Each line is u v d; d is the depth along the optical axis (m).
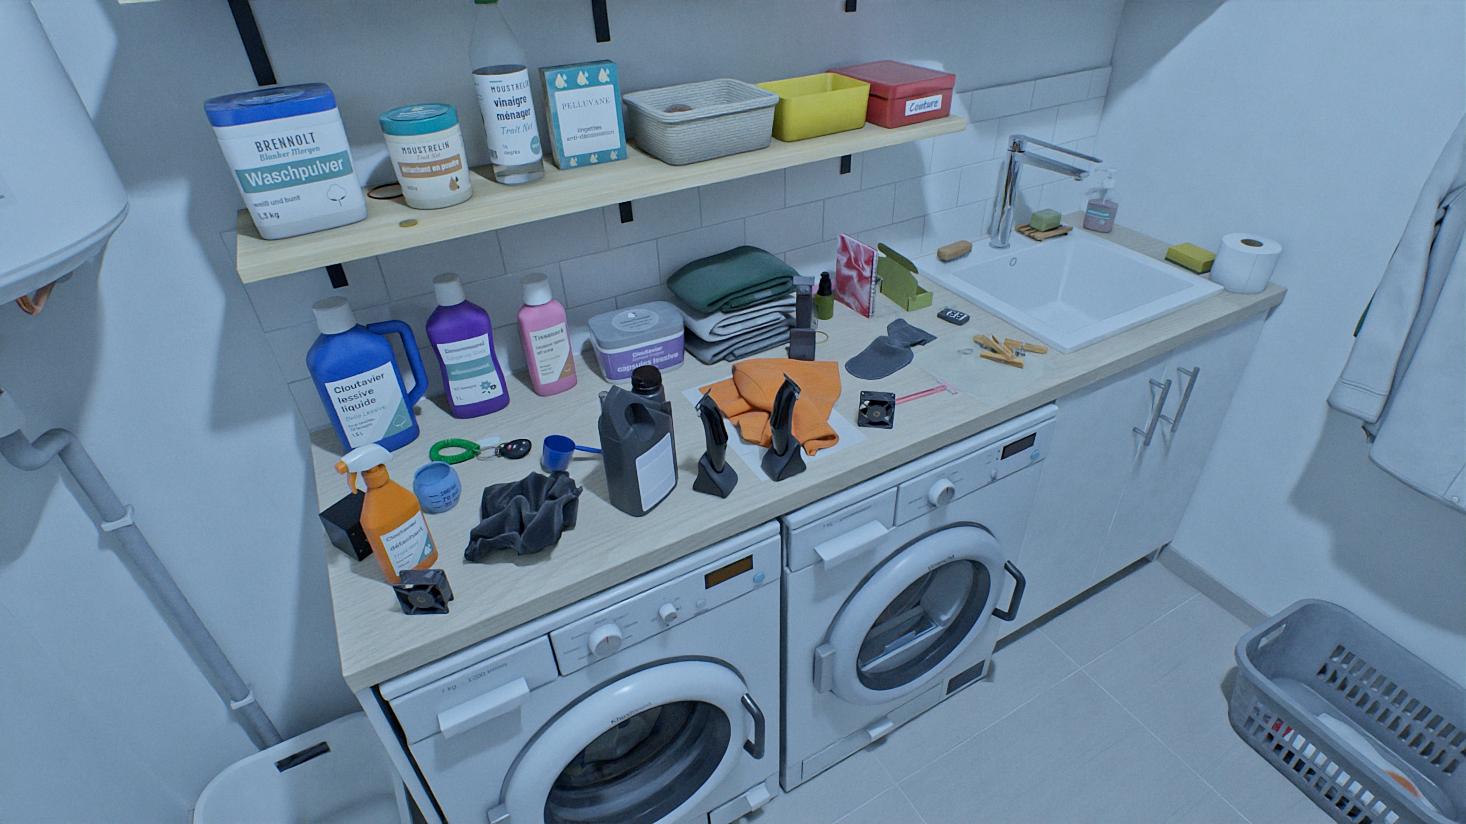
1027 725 1.791
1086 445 1.586
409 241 1.022
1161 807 1.622
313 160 0.982
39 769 1.170
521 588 1.016
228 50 1.019
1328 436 1.686
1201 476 2.002
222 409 1.247
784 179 1.558
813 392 1.372
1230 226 1.736
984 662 1.845
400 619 0.978
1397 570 1.641
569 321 1.475
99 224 0.784
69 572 1.254
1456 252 1.176
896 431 1.277
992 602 1.582
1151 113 1.819
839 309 1.641
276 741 1.598
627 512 1.124
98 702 1.394
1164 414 1.698
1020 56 1.718
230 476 1.309
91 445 1.176
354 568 1.054
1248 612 1.986
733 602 1.218
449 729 0.998
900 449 1.240
